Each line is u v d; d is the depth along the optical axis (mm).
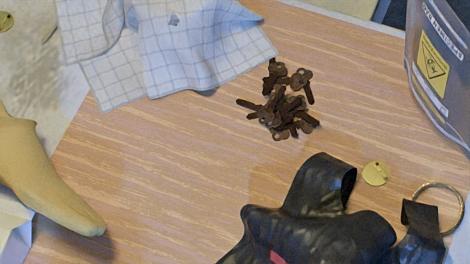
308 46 1150
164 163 1079
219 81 1124
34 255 1030
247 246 1025
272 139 1092
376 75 1130
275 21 1167
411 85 1092
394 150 1084
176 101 1116
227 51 1141
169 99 1118
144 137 1095
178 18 1076
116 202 1058
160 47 1093
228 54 1140
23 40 1159
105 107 1112
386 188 1063
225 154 1084
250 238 1021
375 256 965
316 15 1171
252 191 1062
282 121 1089
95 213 1019
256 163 1078
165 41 1086
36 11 1178
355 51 1146
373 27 1163
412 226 986
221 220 1047
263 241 994
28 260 1027
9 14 1169
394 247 980
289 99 1104
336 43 1152
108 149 1088
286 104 1107
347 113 1107
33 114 1111
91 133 1098
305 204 1032
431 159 1079
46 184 993
